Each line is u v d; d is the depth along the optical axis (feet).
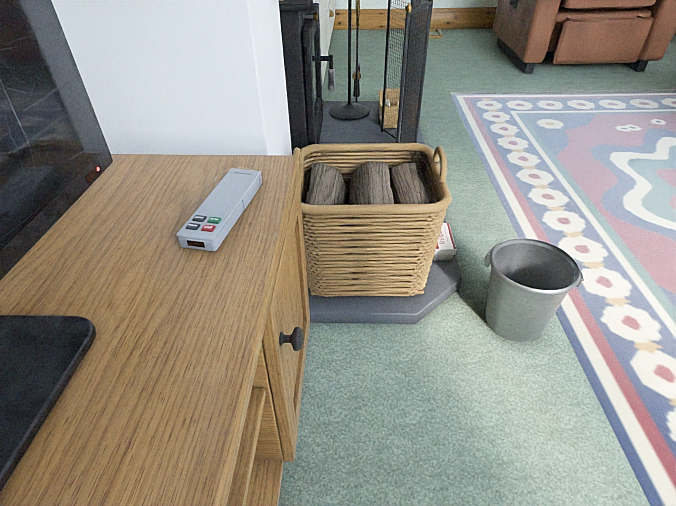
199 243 1.872
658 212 4.946
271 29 2.836
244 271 1.794
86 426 1.278
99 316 1.611
